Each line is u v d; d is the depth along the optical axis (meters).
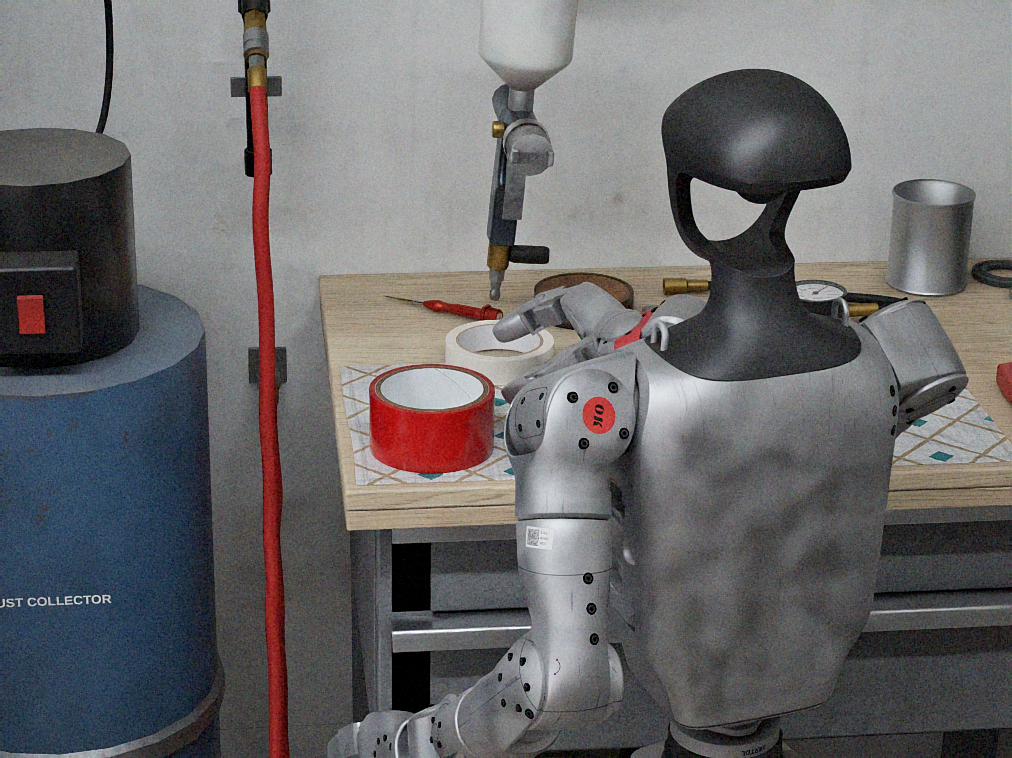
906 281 2.419
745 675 1.740
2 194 2.012
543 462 1.624
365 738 1.885
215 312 2.451
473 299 2.387
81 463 2.055
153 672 2.173
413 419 1.985
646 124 2.426
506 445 1.675
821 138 1.592
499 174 2.231
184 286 2.436
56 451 2.045
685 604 1.692
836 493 1.696
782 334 1.656
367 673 2.247
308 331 2.472
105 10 2.194
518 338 2.106
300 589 2.590
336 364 2.224
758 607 1.715
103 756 2.168
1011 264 2.490
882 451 1.704
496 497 1.991
